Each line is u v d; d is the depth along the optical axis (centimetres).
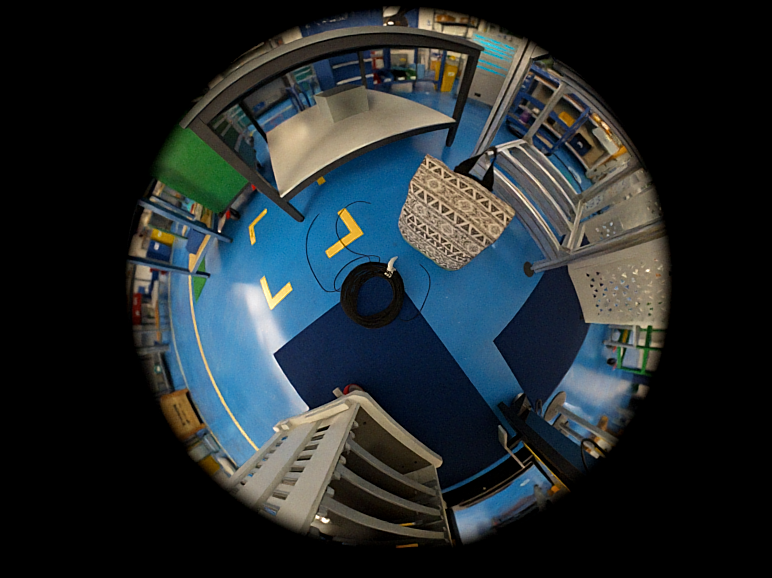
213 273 66.7
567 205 47.5
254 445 41.9
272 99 116.2
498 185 48.4
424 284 64.3
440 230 36.9
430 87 112.8
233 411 47.7
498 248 66.8
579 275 51.3
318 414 35.1
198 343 56.1
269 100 113.3
